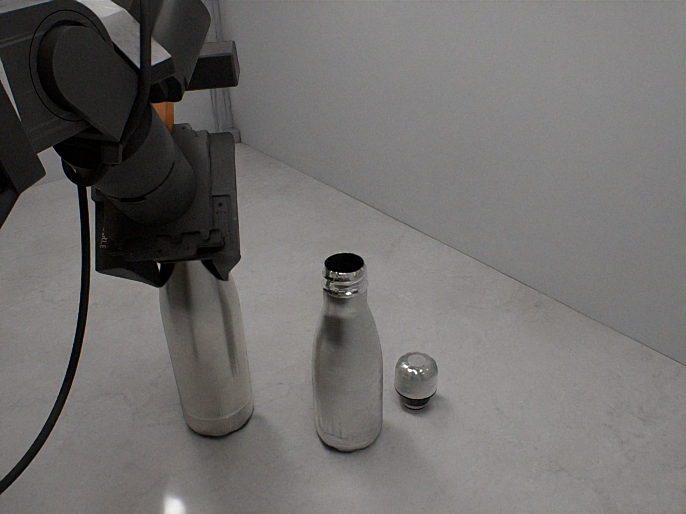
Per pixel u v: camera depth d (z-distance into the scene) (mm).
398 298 775
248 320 742
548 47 650
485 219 811
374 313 748
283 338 710
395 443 568
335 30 923
